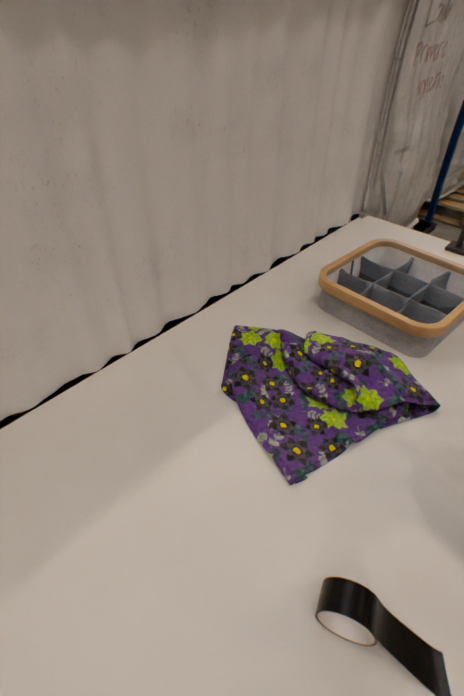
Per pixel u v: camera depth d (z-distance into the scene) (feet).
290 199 3.765
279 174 3.493
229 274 3.570
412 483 2.217
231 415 2.583
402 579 1.855
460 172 9.864
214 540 1.999
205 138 2.766
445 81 6.736
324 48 3.192
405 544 1.972
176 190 2.739
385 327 3.032
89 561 1.929
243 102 2.830
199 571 1.891
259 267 3.859
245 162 3.092
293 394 2.695
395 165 6.611
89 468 2.310
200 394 2.722
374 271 3.604
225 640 1.688
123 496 2.179
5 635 1.729
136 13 2.090
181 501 2.153
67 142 2.102
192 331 3.233
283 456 2.301
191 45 2.365
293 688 1.583
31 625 1.745
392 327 2.981
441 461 2.317
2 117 1.850
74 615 1.764
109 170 2.347
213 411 2.610
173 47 2.277
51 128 2.019
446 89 6.904
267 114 3.044
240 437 2.456
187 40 2.325
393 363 2.761
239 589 1.832
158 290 3.055
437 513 2.087
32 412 2.623
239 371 2.723
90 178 2.251
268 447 2.352
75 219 2.326
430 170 7.691
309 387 2.670
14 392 2.520
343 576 1.867
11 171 1.976
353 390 2.587
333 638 1.691
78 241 2.396
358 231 4.543
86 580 1.866
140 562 1.924
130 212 2.552
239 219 3.360
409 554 1.936
